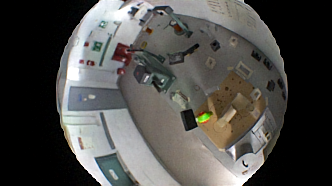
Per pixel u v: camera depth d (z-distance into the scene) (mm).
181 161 1531
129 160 1423
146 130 2159
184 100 580
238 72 385
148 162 1640
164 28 716
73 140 684
